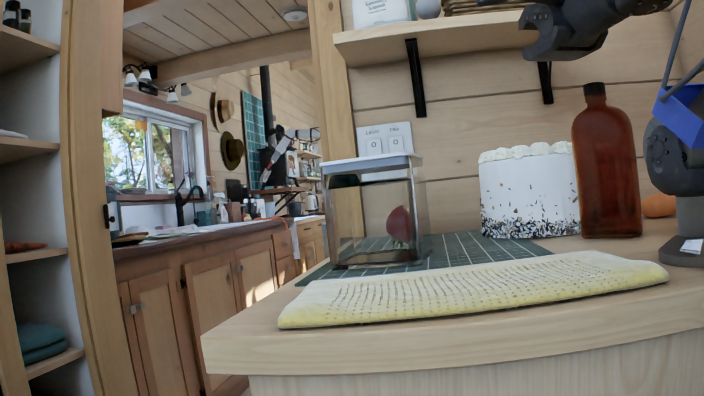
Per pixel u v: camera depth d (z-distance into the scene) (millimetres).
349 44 814
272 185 4379
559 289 312
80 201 1104
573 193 652
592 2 441
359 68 969
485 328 292
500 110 920
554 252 520
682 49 828
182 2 1722
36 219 1126
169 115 3057
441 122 941
